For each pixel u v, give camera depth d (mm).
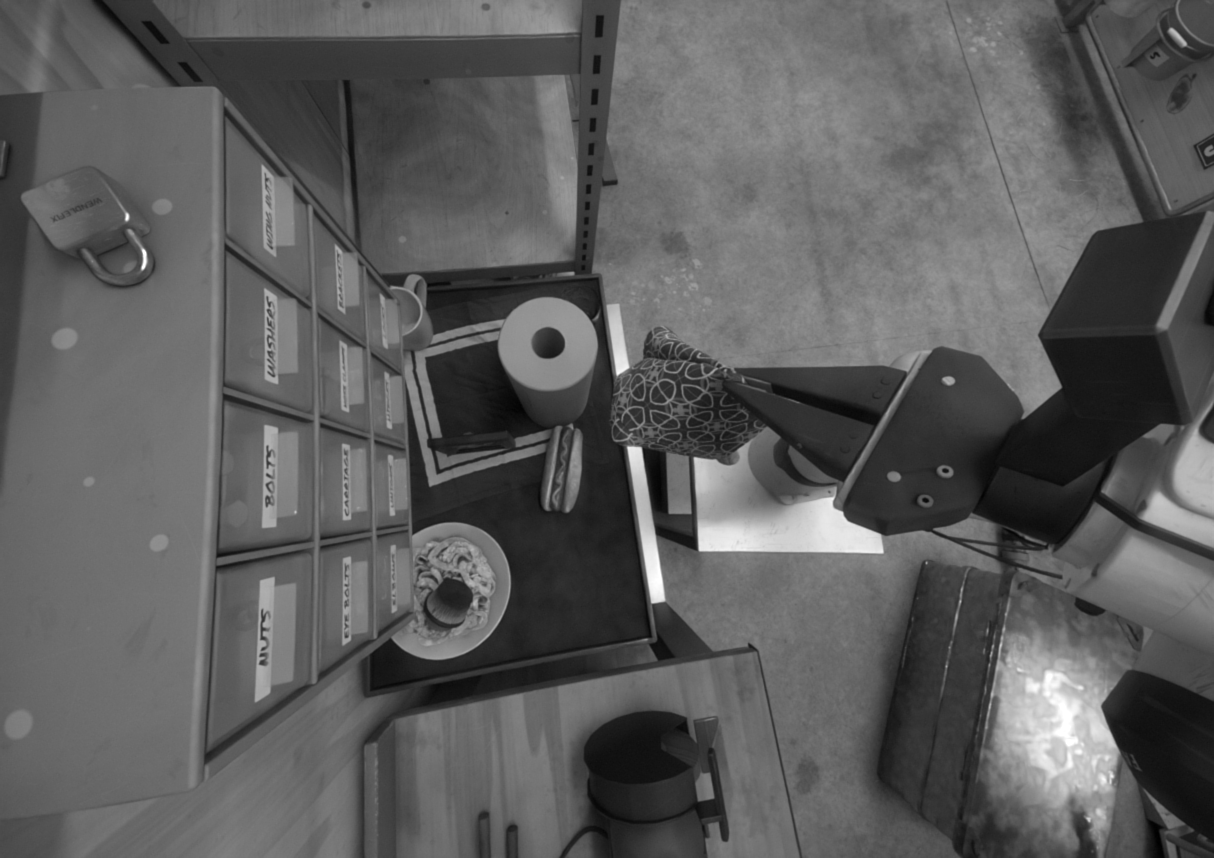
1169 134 2034
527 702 757
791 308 1950
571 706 761
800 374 289
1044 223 2121
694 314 1913
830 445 256
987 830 1267
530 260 876
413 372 792
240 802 452
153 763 217
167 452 246
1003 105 2246
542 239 888
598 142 602
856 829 1554
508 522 757
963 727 1387
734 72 2186
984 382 235
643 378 385
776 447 821
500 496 765
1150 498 170
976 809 1276
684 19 2228
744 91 2167
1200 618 166
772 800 755
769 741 772
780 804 754
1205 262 119
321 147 794
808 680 1638
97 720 219
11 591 227
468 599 650
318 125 795
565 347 535
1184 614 169
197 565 235
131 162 278
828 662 1656
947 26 2325
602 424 805
